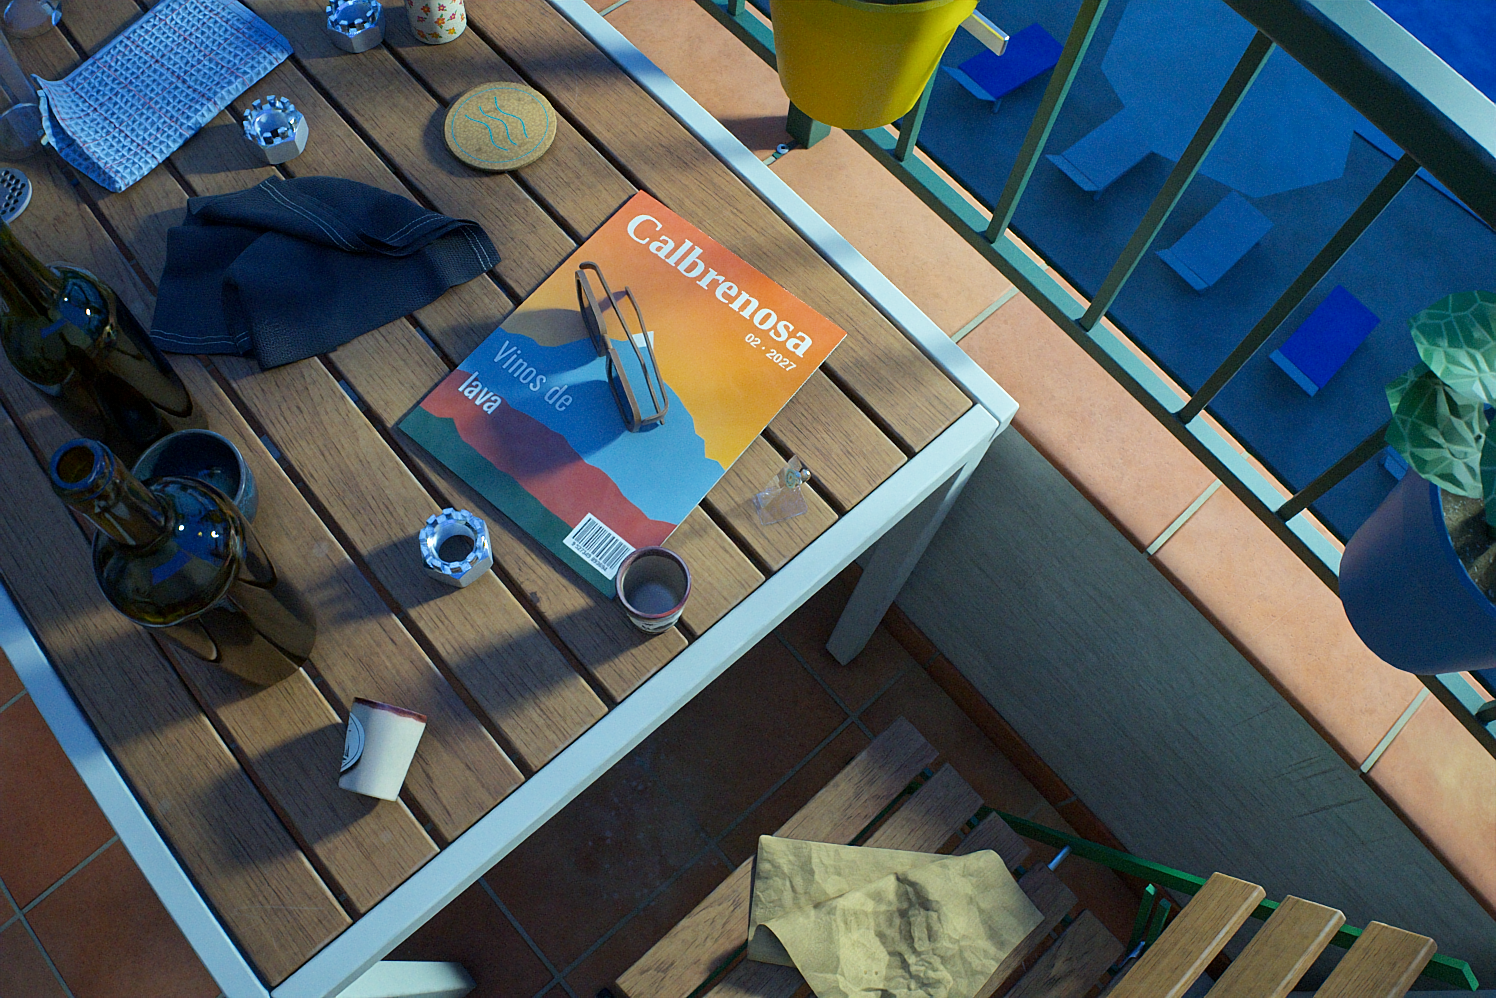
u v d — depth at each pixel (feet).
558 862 4.689
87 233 2.928
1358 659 3.015
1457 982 2.138
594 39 3.255
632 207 3.014
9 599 2.553
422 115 3.116
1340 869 3.310
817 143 3.562
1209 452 2.961
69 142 3.003
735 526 2.707
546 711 2.522
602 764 2.499
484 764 2.471
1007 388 3.268
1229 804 3.634
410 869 2.380
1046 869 3.336
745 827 4.781
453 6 3.117
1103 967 3.236
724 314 2.905
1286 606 3.062
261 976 2.318
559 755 2.493
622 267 2.942
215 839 2.377
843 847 3.326
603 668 2.565
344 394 2.786
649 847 4.730
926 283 3.387
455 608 2.598
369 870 2.374
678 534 2.692
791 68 2.475
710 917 3.243
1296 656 3.009
